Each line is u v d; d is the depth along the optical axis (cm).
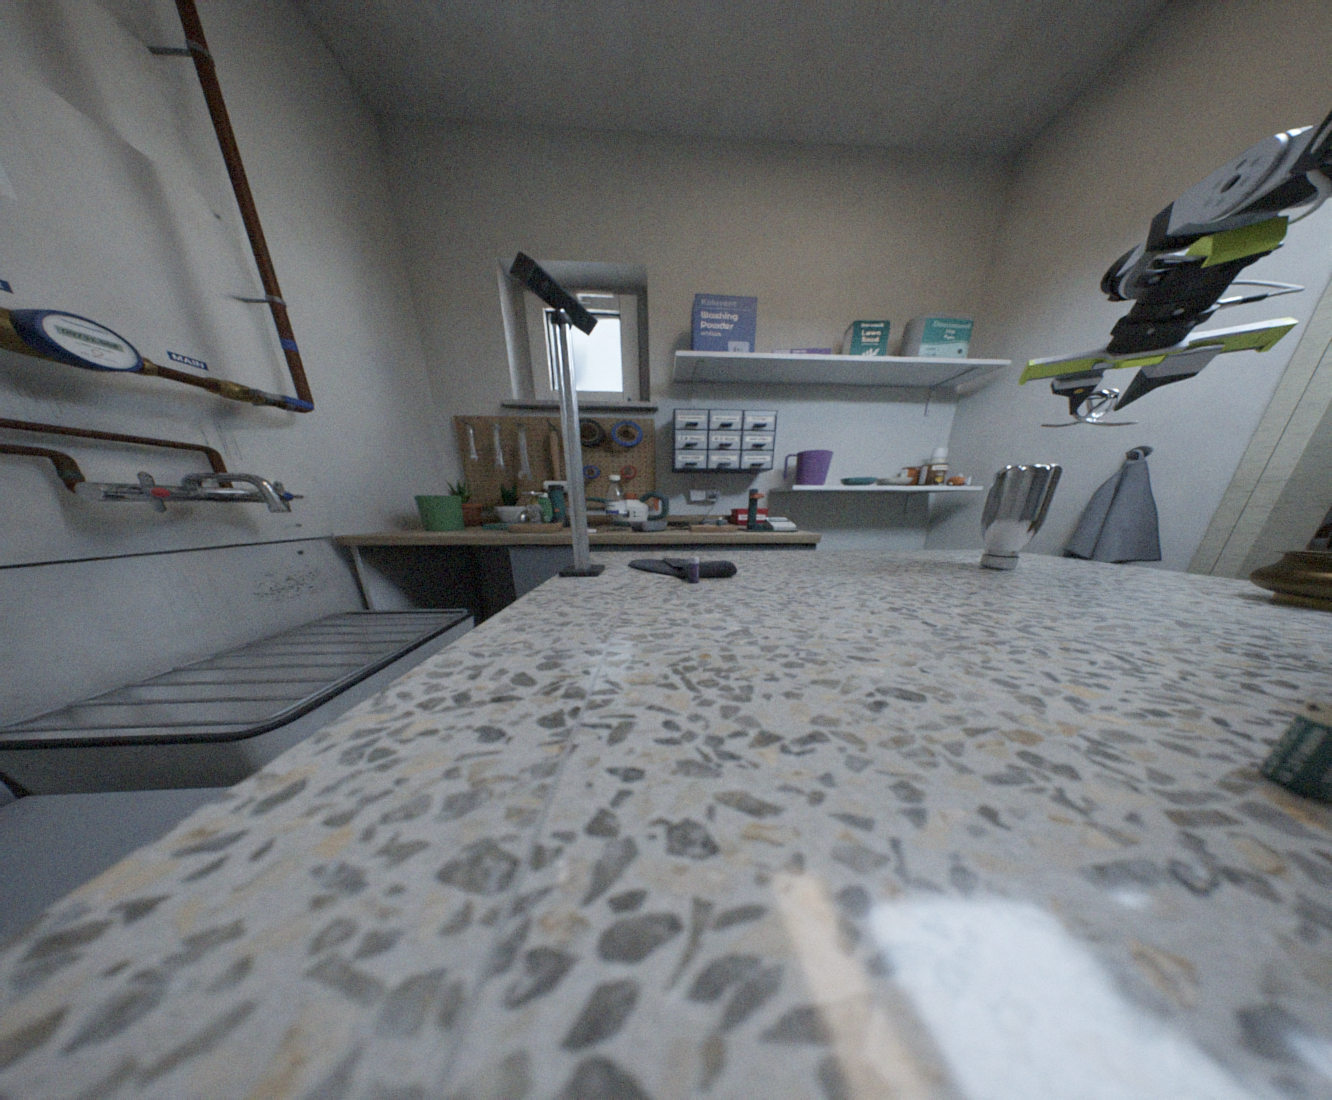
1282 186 25.2
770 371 107.0
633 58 80.5
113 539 45.7
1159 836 10.3
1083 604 34.6
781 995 6.9
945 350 103.8
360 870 9.3
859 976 7.2
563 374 42.0
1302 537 62.6
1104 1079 5.9
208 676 54.9
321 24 74.9
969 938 7.9
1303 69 57.0
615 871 9.3
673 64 81.6
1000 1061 6.1
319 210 76.2
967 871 9.3
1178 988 7.0
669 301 109.0
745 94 87.5
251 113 63.6
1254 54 61.6
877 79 84.4
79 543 43.0
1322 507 60.9
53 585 41.4
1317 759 11.4
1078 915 8.3
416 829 10.5
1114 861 9.6
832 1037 6.4
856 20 74.2
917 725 15.5
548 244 102.7
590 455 119.9
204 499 49.4
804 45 78.2
